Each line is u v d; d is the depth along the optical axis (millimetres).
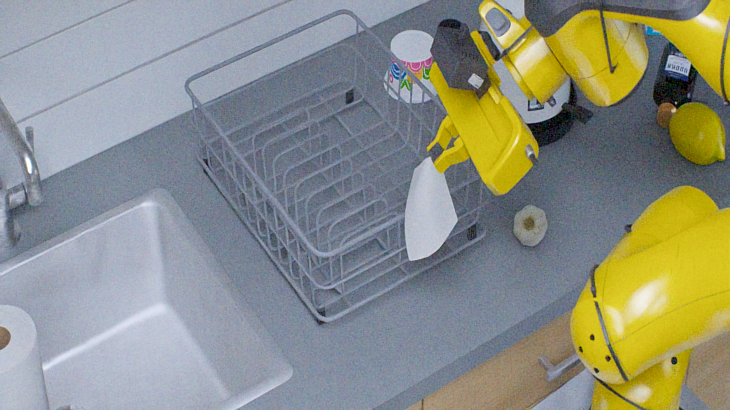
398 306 2029
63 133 2195
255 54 2350
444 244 2112
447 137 1887
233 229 2136
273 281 2063
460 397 2041
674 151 2251
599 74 1721
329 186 2042
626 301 1603
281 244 2078
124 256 2194
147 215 2182
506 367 2074
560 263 2084
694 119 2189
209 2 2248
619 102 1747
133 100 2247
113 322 2240
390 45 2438
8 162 2158
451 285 2056
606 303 1607
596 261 2086
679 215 1691
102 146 2251
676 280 1587
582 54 1706
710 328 1594
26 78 2111
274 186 2107
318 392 1923
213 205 2171
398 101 2218
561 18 1674
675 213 1694
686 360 1738
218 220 2149
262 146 2224
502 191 1806
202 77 2307
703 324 1591
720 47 1549
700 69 1586
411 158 2241
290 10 2351
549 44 1726
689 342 1615
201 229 2136
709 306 1573
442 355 1966
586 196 2181
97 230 2140
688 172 2217
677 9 1564
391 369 1949
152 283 2250
